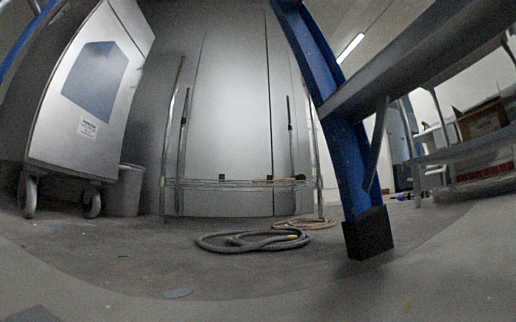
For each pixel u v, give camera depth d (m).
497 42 0.308
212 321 0.113
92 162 0.437
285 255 0.324
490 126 0.377
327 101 0.267
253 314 0.128
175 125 1.190
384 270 0.180
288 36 0.314
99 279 0.132
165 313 0.111
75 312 0.058
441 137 1.805
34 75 0.257
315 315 0.119
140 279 0.169
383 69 0.158
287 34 0.315
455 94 1.818
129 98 0.634
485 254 0.085
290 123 1.281
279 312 0.131
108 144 0.521
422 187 2.113
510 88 0.730
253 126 1.314
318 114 0.292
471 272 0.077
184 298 0.148
